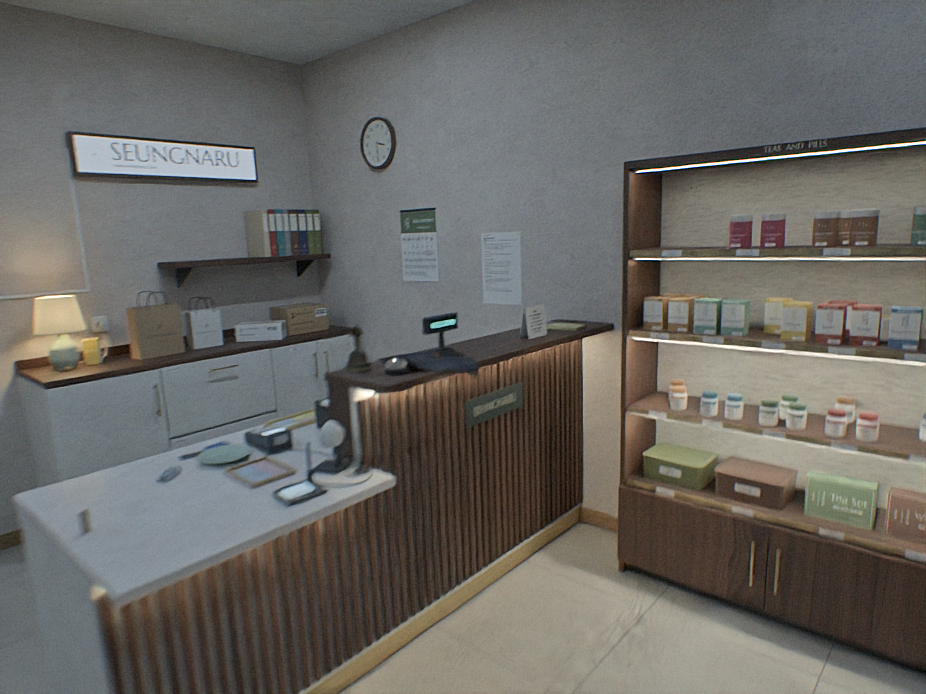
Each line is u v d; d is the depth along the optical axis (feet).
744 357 8.045
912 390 6.875
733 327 7.297
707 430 8.542
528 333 8.177
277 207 13.207
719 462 8.502
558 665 6.874
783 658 6.841
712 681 6.538
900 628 6.401
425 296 11.904
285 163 13.250
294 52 12.405
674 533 7.968
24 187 9.767
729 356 8.172
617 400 9.459
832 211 6.397
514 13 9.544
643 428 8.714
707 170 7.967
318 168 13.486
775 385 7.844
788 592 7.115
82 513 5.073
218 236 12.276
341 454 6.266
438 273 11.550
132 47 10.754
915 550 6.299
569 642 7.253
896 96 6.568
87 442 9.435
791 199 7.372
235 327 11.864
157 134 11.212
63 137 10.103
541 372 8.852
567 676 6.698
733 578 7.533
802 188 7.275
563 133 9.321
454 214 11.058
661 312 7.831
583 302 9.575
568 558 9.120
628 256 7.849
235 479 6.170
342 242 13.350
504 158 10.125
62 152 10.114
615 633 7.382
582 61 8.920
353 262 13.210
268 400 11.765
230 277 12.553
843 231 6.698
